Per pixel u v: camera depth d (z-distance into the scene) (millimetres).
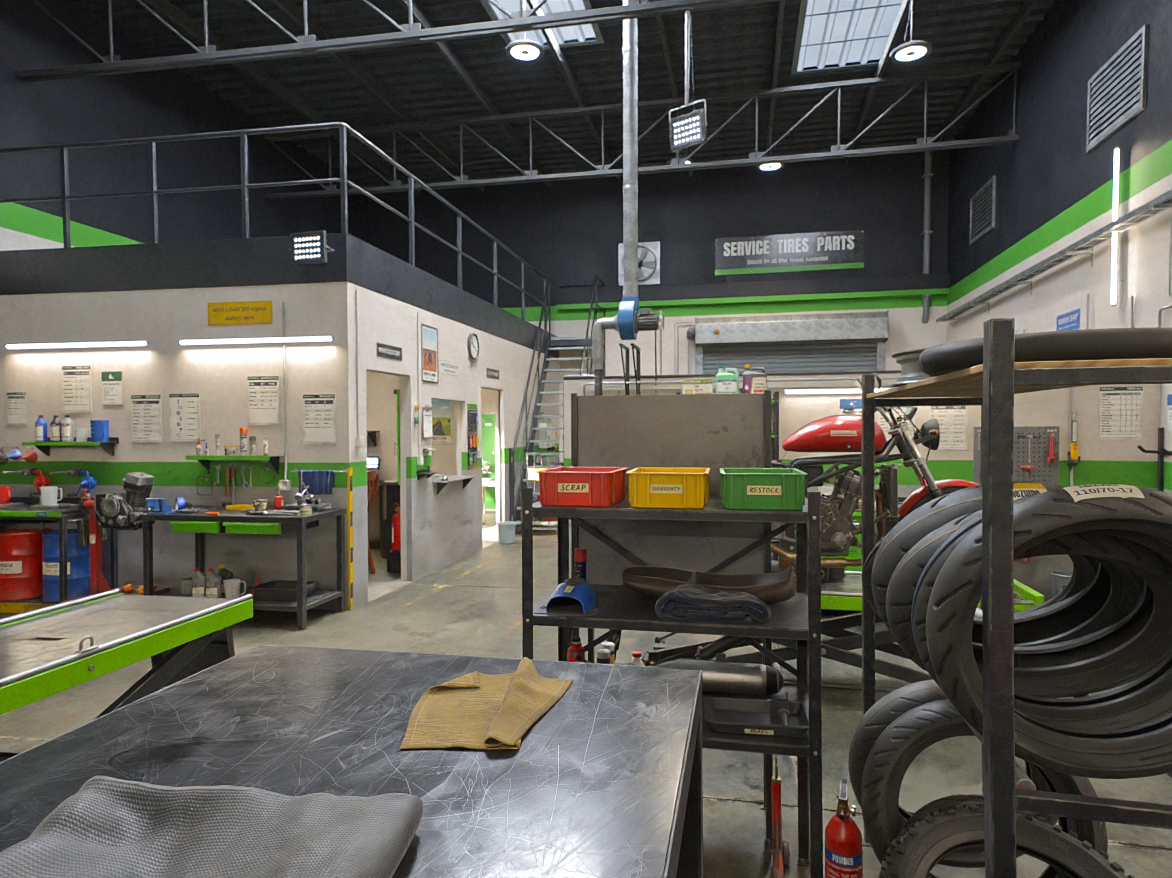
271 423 6448
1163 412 5960
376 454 9485
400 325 7252
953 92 10204
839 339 12112
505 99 10229
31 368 6933
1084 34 7402
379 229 14139
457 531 8685
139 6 8130
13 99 7403
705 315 12931
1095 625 1924
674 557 2795
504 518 10390
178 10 8095
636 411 2814
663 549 2803
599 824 591
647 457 2808
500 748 725
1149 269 6173
